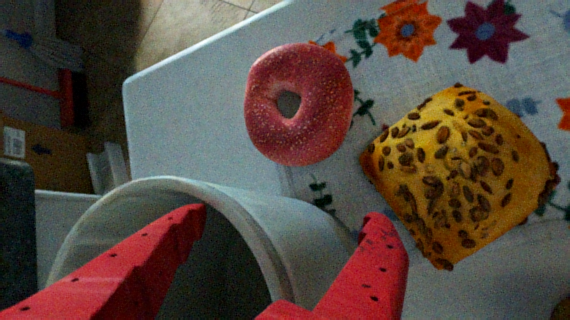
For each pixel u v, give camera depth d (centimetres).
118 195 13.5
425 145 18.1
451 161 17.1
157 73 32.9
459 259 18.0
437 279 21.2
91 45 168.1
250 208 12.6
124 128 150.0
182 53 32.4
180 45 146.7
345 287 7.1
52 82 169.0
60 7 183.1
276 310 5.1
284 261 11.6
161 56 149.6
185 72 31.6
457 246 17.6
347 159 24.5
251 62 29.2
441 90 23.0
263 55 26.5
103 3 170.5
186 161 29.8
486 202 16.2
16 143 125.1
